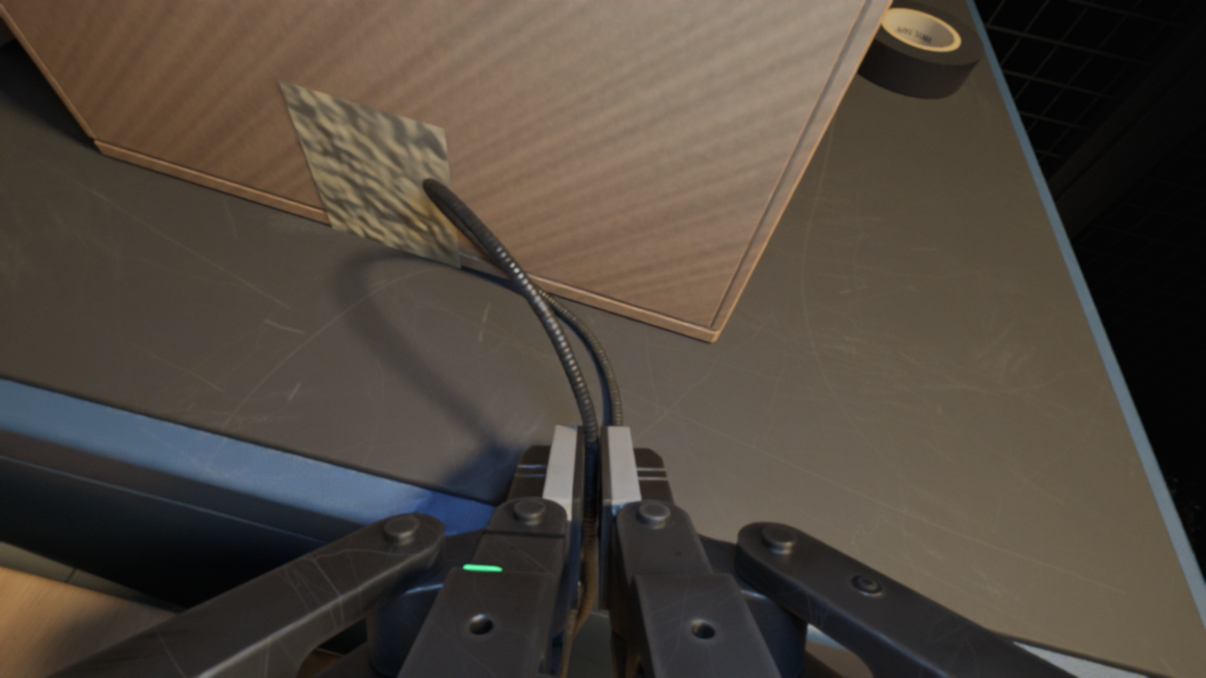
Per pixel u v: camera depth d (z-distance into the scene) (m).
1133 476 0.179
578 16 0.116
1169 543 0.167
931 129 0.282
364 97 0.147
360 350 0.170
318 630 0.067
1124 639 0.149
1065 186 0.897
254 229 0.191
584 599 0.146
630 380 0.176
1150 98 0.772
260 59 0.147
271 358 0.164
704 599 0.063
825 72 0.110
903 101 0.294
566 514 0.089
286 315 0.173
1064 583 0.156
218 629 0.063
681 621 0.060
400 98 0.144
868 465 0.169
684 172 0.138
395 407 0.161
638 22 0.113
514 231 0.171
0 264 0.171
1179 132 0.799
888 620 0.068
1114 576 0.159
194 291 0.174
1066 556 0.160
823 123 0.118
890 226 0.235
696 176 0.138
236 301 0.174
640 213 0.152
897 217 0.239
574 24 0.117
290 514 0.157
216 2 0.138
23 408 0.151
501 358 0.174
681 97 0.123
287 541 0.192
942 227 0.238
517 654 0.055
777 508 0.158
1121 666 0.146
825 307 0.204
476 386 0.168
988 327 0.208
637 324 0.188
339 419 0.156
